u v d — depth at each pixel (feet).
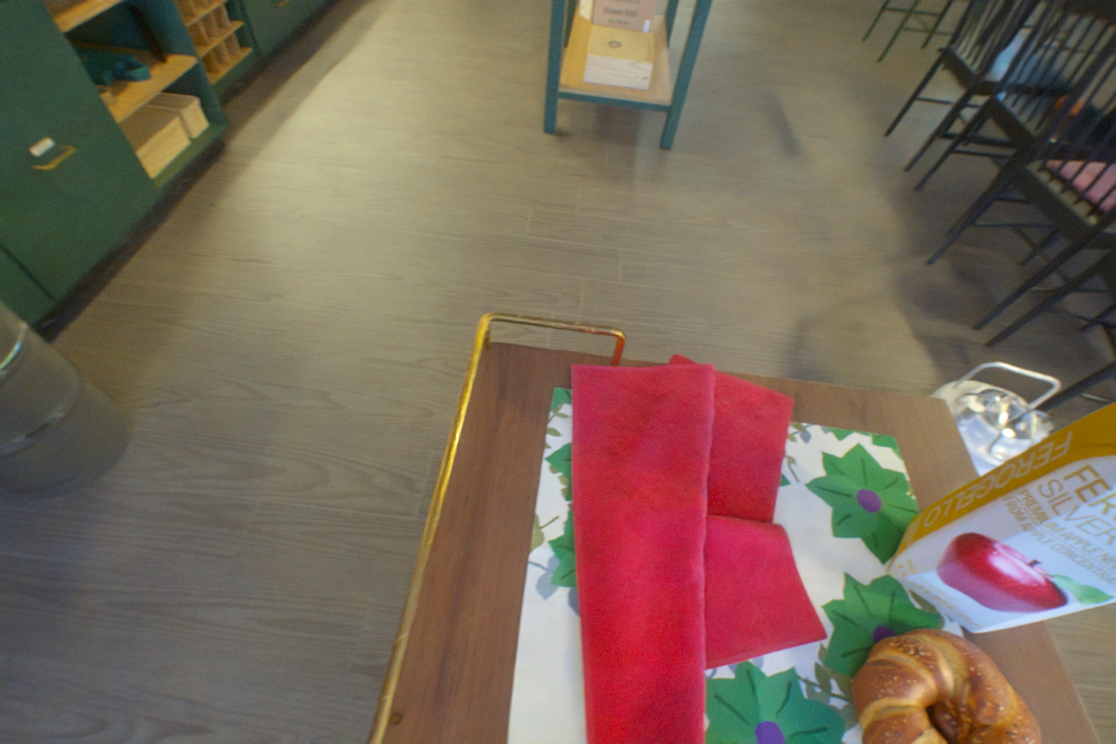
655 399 1.486
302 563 3.958
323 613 3.760
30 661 3.438
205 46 7.286
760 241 6.956
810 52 11.319
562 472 1.347
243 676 3.486
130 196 5.564
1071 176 5.503
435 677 1.046
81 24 6.142
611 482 1.311
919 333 6.111
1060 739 1.072
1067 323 6.448
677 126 7.941
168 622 3.643
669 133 8.037
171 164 6.321
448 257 6.235
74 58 4.772
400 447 4.630
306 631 3.680
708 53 10.802
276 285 5.716
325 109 8.114
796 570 1.224
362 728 3.367
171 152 6.345
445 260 6.198
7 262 4.431
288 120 7.825
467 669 1.059
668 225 7.003
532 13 11.355
